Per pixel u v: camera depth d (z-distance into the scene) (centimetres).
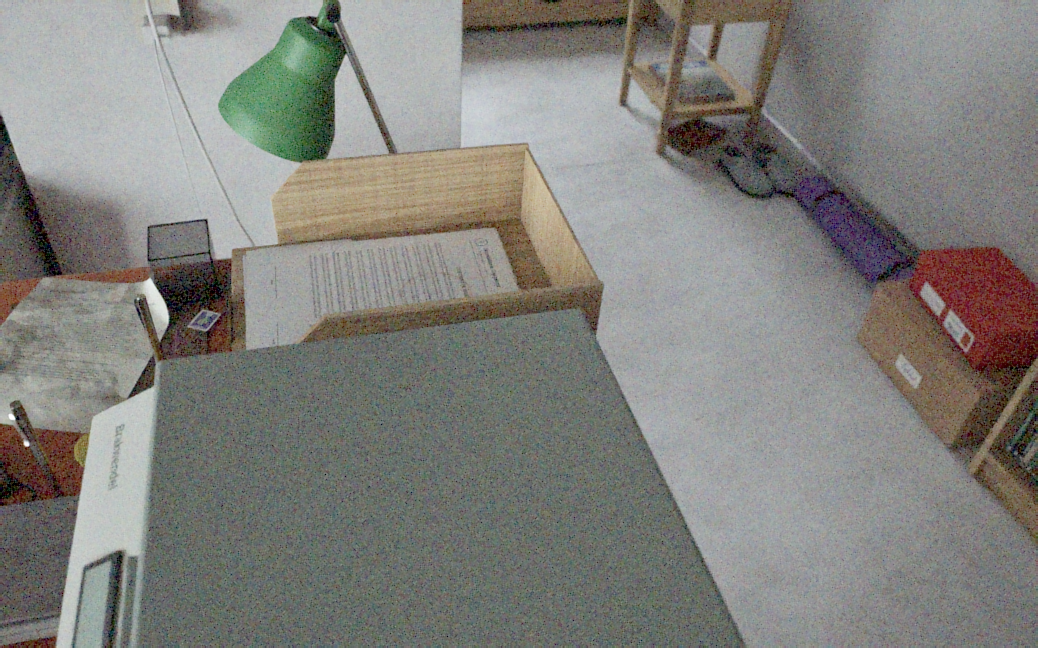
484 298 72.9
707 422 199.7
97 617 51.9
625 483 56.3
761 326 226.9
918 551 173.9
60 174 153.6
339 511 54.0
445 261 92.5
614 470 57.2
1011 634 160.3
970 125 215.5
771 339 223.0
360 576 50.4
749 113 292.6
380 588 49.9
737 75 325.1
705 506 181.1
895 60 239.3
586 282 78.6
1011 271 198.3
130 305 110.8
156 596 49.1
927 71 227.8
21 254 153.1
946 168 225.4
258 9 142.7
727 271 245.2
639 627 48.4
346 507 54.2
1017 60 199.1
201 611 48.4
